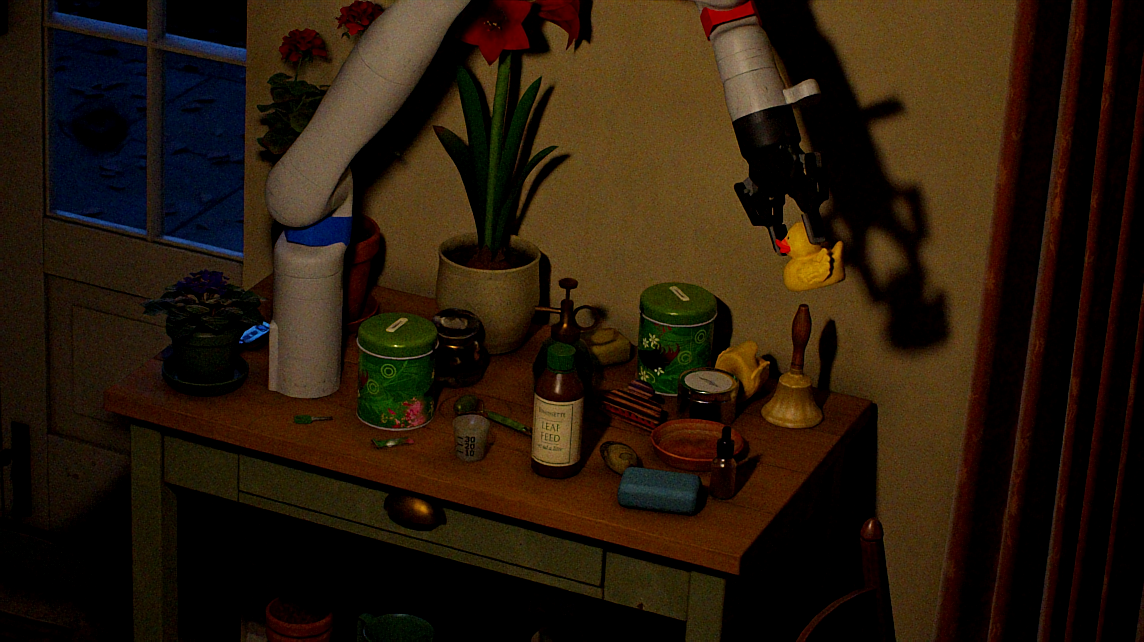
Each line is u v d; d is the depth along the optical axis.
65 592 4.946
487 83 4.123
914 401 4.025
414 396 3.856
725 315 4.098
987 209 3.880
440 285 4.066
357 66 3.710
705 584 3.672
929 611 4.131
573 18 3.933
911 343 3.996
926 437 4.036
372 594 4.521
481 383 4.010
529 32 4.068
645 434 3.899
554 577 3.771
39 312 4.985
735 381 3.940
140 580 4.048
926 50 3.837
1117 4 3.538
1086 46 3.590
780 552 3.888
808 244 3.581
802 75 3.922
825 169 3.571
